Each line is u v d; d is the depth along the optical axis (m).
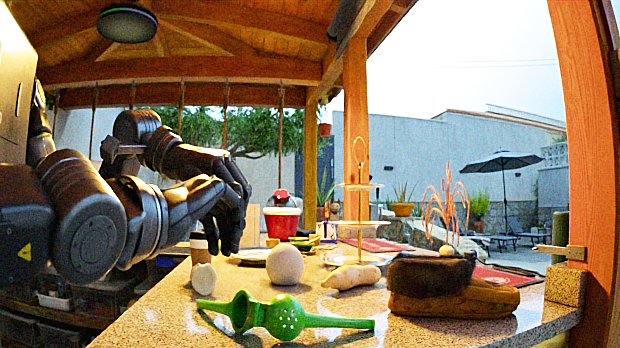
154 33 2.224
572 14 0.479
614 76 0.405
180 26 2.786
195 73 2.832
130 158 0.522
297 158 10.415
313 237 1.654
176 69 2.804
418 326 0.518
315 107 3.940
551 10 0.541
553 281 0.528
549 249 0.578
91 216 0.189
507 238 7.874
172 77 2.818
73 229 0.178
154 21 2.103
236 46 3.269
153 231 0.260
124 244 0.228
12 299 1.330
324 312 0.620
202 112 7.638
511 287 0.541
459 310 0.530
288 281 0.828
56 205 0.174
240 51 3.307
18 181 0.154
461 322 0.512
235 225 0.387
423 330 0.498
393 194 10.953
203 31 2.974
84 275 0.198
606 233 0.423
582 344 0.444
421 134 11.250
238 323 0.508
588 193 0.477
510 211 11.506
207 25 3.006
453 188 11.377
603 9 0.413
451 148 11.444
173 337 0.449
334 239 1.809
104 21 1.927
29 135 0.531
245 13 2.645
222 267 1.046
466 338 0.440
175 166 0.474
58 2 2.066
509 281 0.730
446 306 0.542
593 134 0.461
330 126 3.158
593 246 0.455
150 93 3.615
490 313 0.502
